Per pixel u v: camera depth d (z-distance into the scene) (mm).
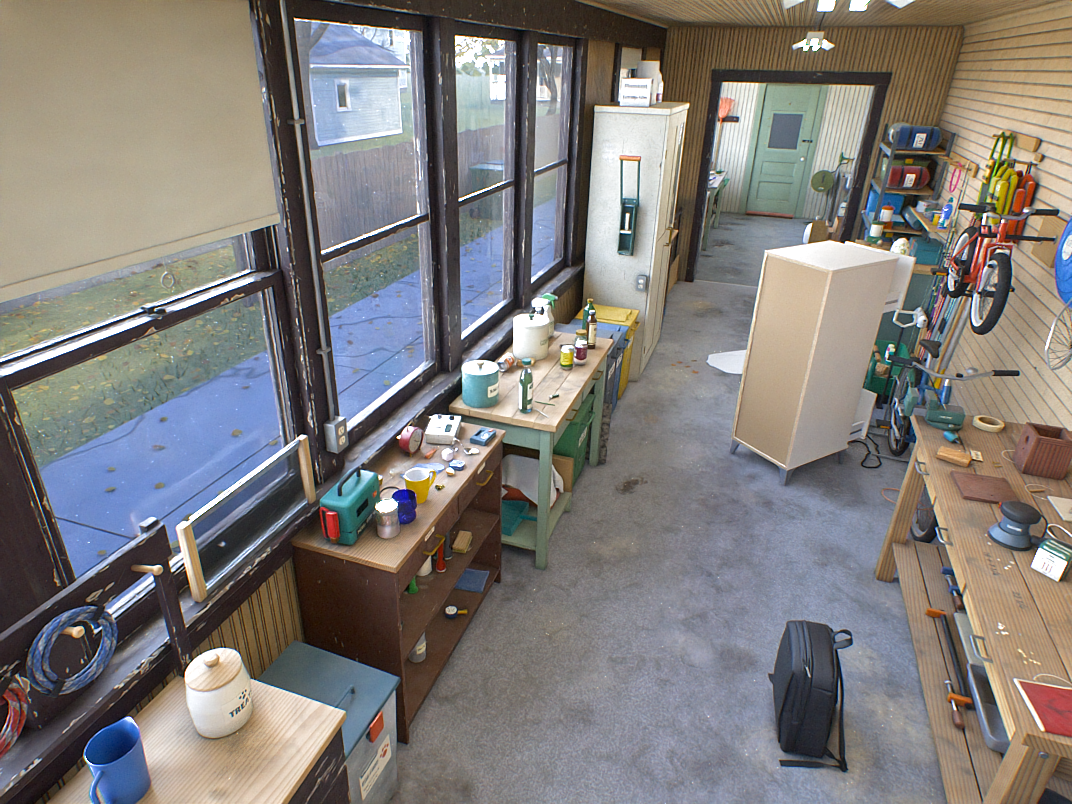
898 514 3231
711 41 6977
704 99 7211
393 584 2191
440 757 2483
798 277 3746
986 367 4129
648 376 5563
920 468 3108
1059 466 2579
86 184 1420
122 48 1447
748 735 2598
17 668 1313
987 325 3367
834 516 3881
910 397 2954
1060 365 2957
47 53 1309
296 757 1582
